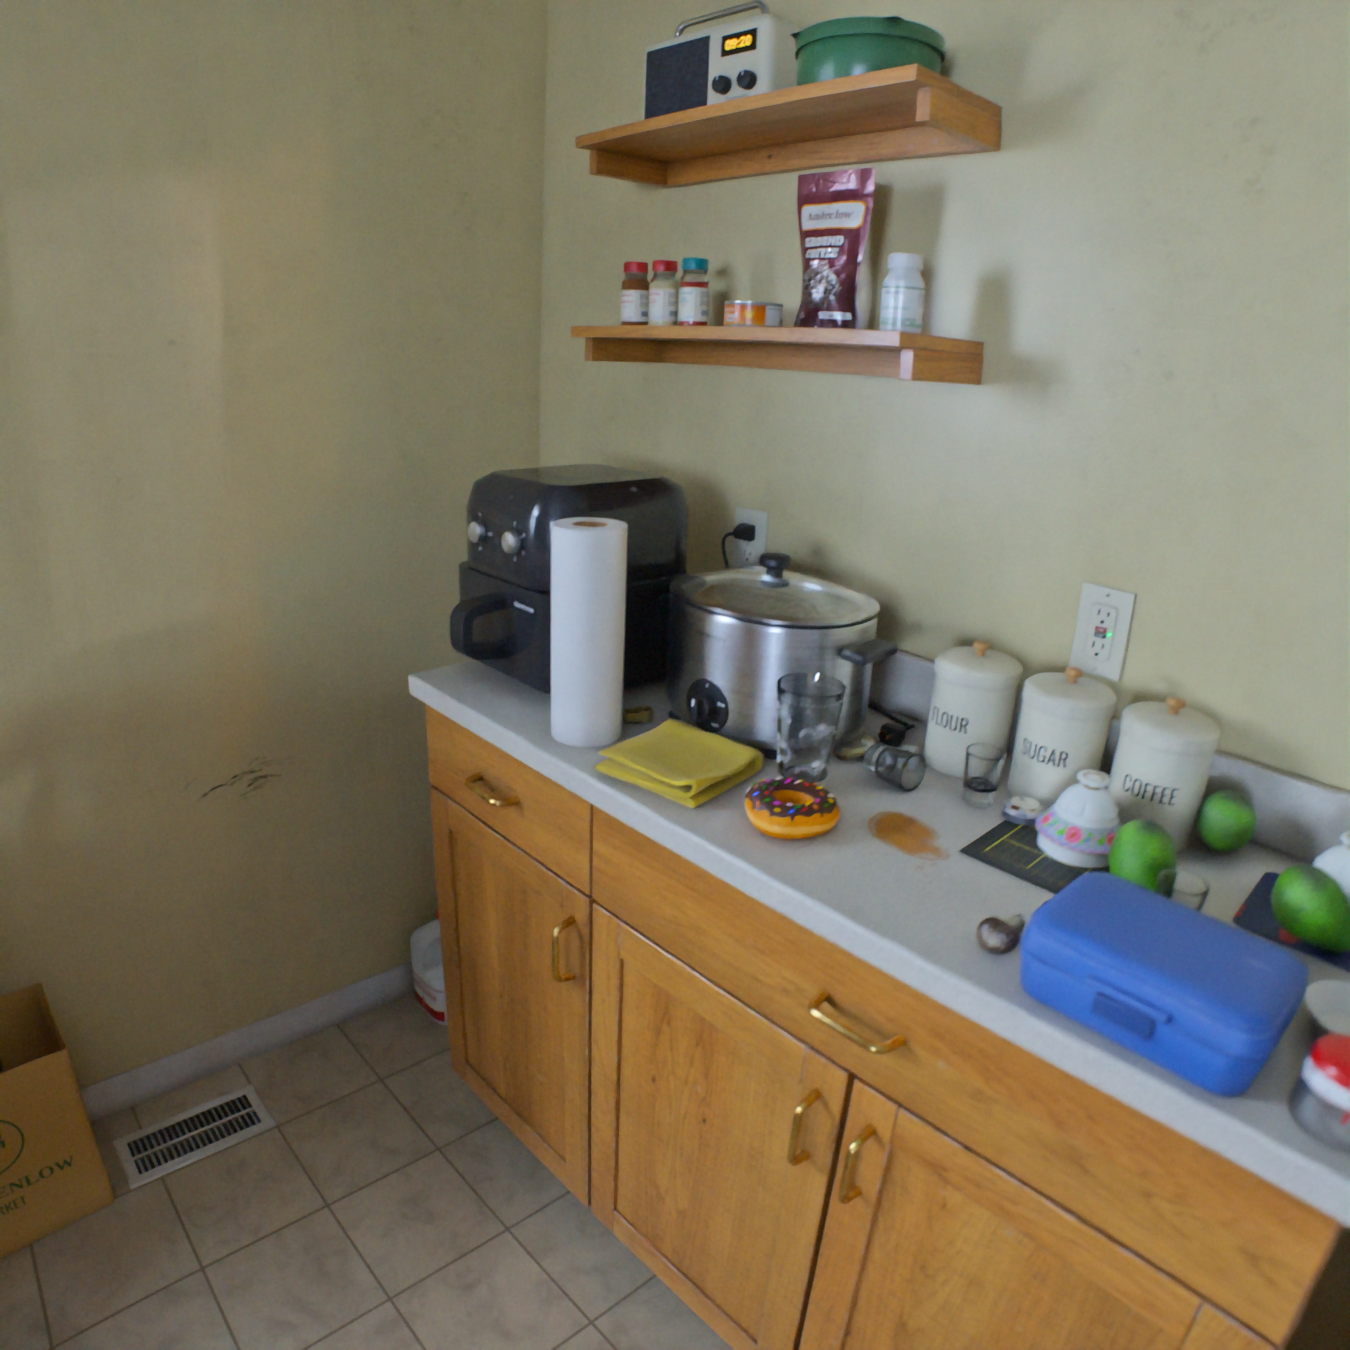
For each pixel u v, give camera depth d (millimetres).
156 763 1536
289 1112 1668
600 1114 1292
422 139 1551
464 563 1416
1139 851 824
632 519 1287
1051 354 1075
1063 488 1101
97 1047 1571
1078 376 1056
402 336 1641
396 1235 1424
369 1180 1530
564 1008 1305
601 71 1557
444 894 1535
